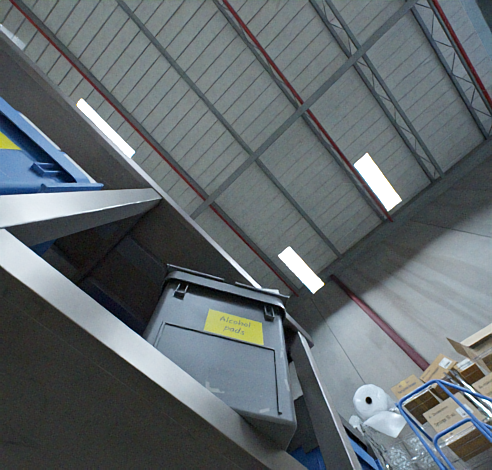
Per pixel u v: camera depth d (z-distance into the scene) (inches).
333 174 228.42
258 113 211.39
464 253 149.15
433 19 184.25
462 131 218.68
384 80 205.08
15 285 11.09
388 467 93.77
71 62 181.03
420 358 117.94
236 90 207.26
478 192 178.49
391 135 219.02
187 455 14.45
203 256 38.04
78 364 12.42
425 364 114.19
